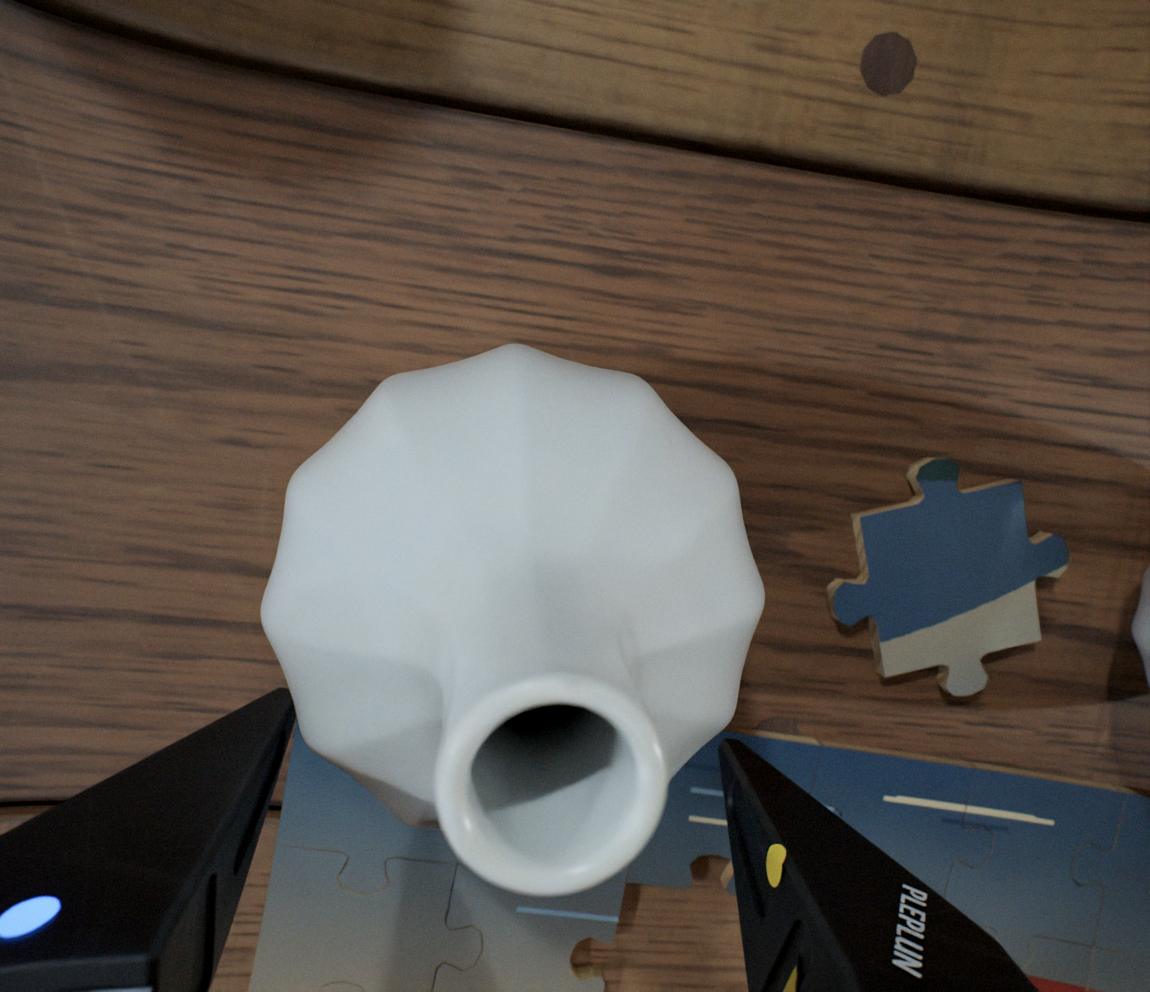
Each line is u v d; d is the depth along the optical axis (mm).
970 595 221
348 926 211
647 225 202
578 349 204
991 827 232
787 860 123
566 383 122
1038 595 230
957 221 212
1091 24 209
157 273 189
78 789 203
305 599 114
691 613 115
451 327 199
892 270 212
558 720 176
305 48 186
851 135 205
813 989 109
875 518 215
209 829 105
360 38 187
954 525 218
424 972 215
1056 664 234
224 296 191
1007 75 208
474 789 75
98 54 182
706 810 220
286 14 185
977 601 222
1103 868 238
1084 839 236
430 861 212
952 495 217
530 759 92
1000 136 210
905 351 215
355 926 211
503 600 94
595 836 75
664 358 207
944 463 215
